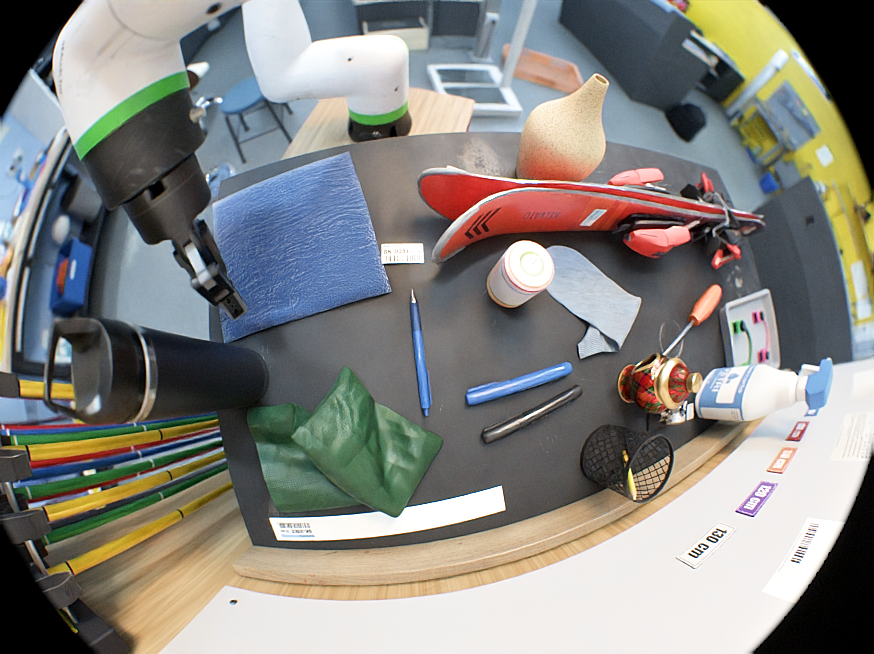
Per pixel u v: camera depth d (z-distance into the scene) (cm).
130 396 11.7
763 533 7.3
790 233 62.0
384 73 40.6
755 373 23.4
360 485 25.5
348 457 25.3
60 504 6.9
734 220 28.9
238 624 12.8
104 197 10.7
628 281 36.9
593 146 26.1
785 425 17.6
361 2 123.3
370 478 26.4
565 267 36.2
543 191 27.3
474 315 35.2
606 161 40.8
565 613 13.3
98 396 9.4
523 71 151.8
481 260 36.4
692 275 38.0
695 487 21.7
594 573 17.0
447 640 13.4
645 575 13.4
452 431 32.8
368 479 26.2
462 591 20.0
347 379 30.1
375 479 26.9
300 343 33.8
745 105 154.2
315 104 147.2
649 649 5.5
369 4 127.1
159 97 9.3
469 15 146.0
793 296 68.1
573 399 32.4
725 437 27.3
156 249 127.7
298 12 28.3
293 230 35.8
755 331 36.8
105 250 126.6
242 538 34.4
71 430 19.1
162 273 125.4
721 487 18.2
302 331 34.1
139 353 13.0
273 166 38.0
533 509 31.2
